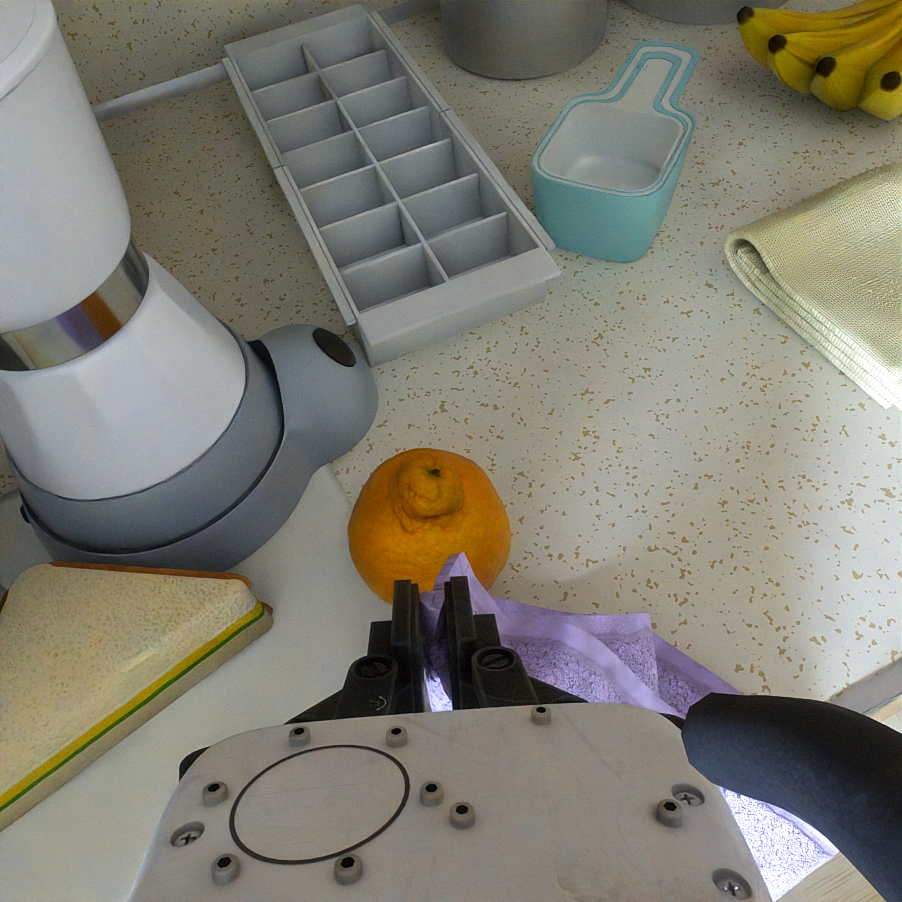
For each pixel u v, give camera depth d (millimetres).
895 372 358
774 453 366
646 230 424
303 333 374
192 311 321
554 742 137
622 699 256
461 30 550
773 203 463
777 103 518
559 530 354
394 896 103
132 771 311
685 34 576
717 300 424
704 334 411
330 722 149
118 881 289
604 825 116
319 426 369
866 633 314
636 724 144
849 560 332
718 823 118
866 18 497
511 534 355
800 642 315
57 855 296
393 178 479
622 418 385
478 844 112
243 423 338
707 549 341
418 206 452
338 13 564
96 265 256
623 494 361
